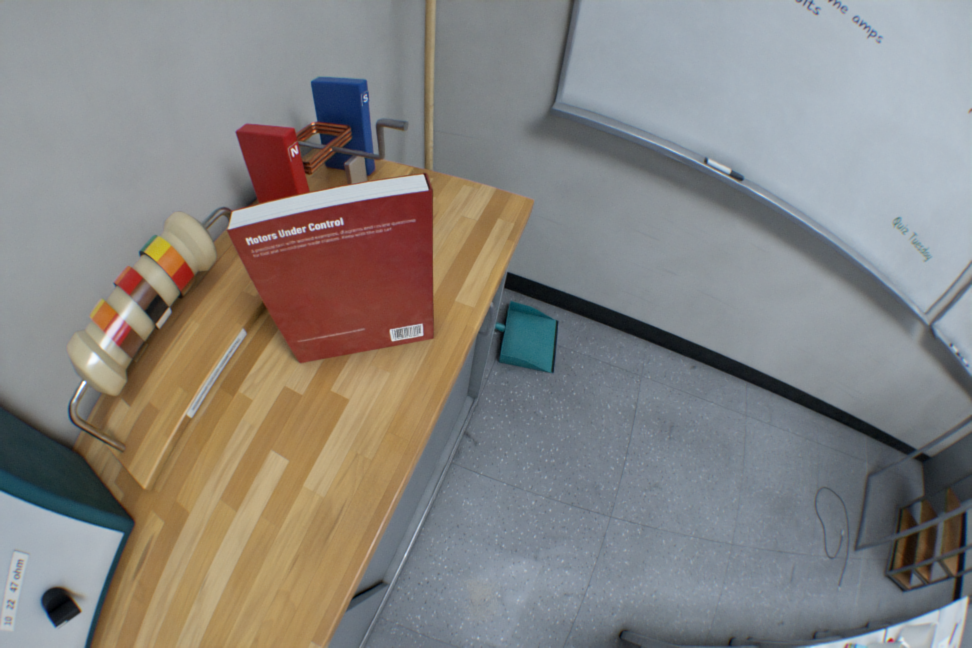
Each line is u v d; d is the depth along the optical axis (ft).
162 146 1.268
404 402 1.421
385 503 1.204
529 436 4.440
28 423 0.822
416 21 2.769
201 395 1.326
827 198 2.378
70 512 0.655
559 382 4.857
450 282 1.750
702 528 3.707
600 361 5.054
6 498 0.385
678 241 3.820
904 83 0.975
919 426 3.167
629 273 4.510
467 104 3.587
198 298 1.563
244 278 1.640
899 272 2.199
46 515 0.539
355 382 1.453
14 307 0.717
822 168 2.214
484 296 1.715
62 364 1.026
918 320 2.116
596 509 3.933
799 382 4.378
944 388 2.350
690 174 3.149
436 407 1.417
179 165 1.420
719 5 1.725
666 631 2.969
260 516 1.124
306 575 1.027
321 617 0.945
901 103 1.133
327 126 1.792
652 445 4.380
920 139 1.165
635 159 3.327
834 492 3.691
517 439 4.414
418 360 1.523
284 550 1.067
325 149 1.632
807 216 2.652
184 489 1.127
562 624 3.150
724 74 2.186
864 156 1.800
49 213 0.799
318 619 0.939
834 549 3.122
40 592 0.409
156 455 1.129
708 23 1.907
